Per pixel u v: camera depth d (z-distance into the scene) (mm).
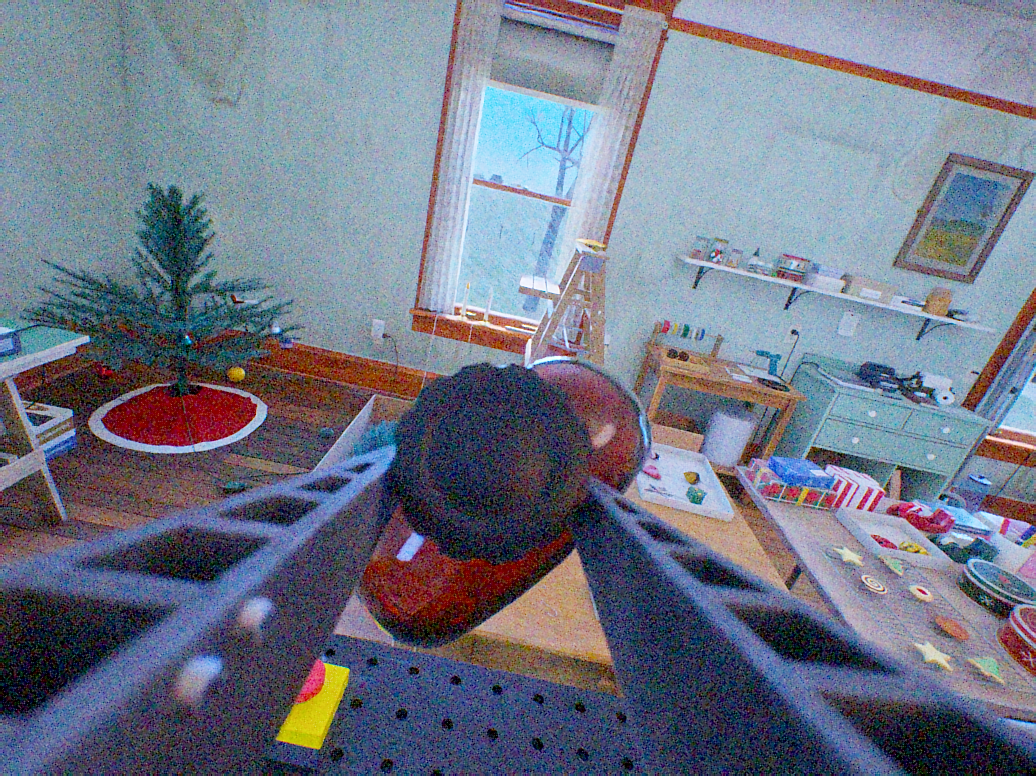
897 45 2378
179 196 2049
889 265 2767
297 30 2476
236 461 2244
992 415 3003
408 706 535
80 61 2339
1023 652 999
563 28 2408
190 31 2501
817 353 2981
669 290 2881
